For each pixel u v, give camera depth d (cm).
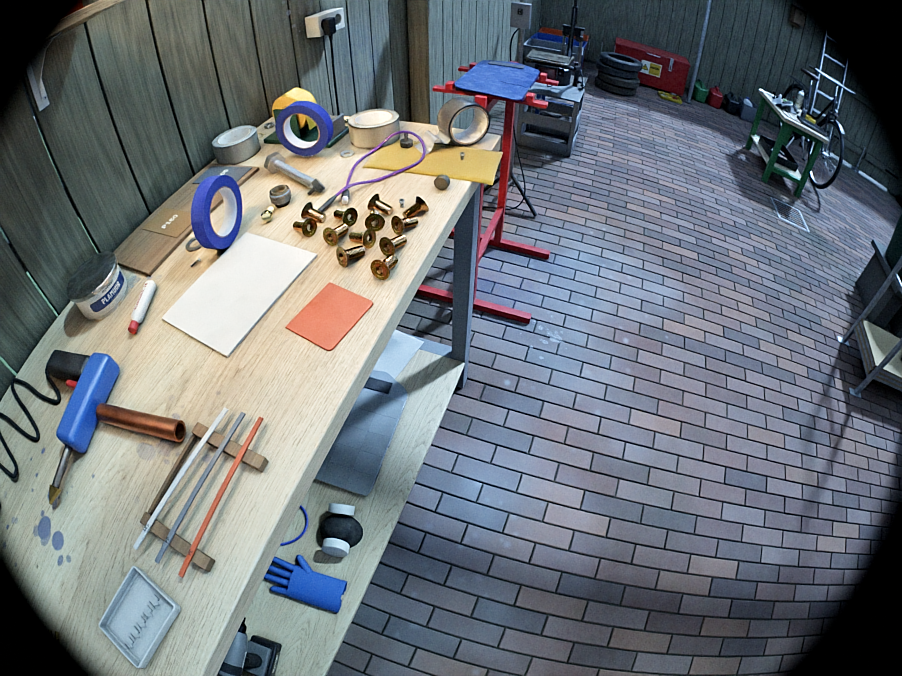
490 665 94.5
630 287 183.0
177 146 74.1
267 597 92.8
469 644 98.9
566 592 107.6
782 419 138.2
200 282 58.4
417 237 63.8
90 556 32.7
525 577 111.5
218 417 43.7
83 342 52.1
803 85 273.3
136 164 65.5
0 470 36.8
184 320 53.8
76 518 35.3
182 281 59.4
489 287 182.5
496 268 189.7
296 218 67.7
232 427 43.0
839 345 160.4
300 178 72.8
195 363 50.0
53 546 32.2
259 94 91.1
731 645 87.0
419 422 126.7
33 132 40.0
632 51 346.5
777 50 288.9
